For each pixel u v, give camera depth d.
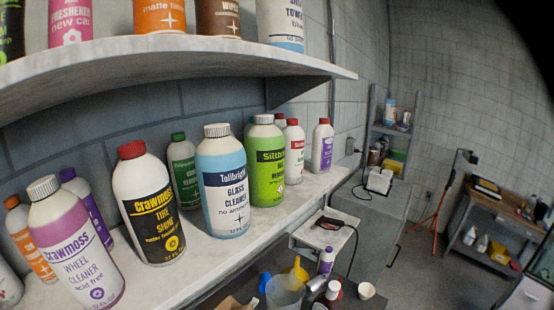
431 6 1.048
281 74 0.501
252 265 0.881
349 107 1.198
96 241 0.224
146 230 0.277
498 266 1.221
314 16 0.656
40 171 0.274
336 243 1.010
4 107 0.107
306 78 0.510
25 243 0.219
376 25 1.267
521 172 1.002
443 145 1.824
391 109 1.593
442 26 1.109
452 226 2.031
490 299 1.106
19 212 0.210
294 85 0.547
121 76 0.222
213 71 0.363
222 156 0.300
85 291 0.209
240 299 0.827
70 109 0.281
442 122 1.722
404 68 1.783
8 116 0.148
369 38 1.192
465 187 1.613
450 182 1.645
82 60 0.109
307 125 0.882
